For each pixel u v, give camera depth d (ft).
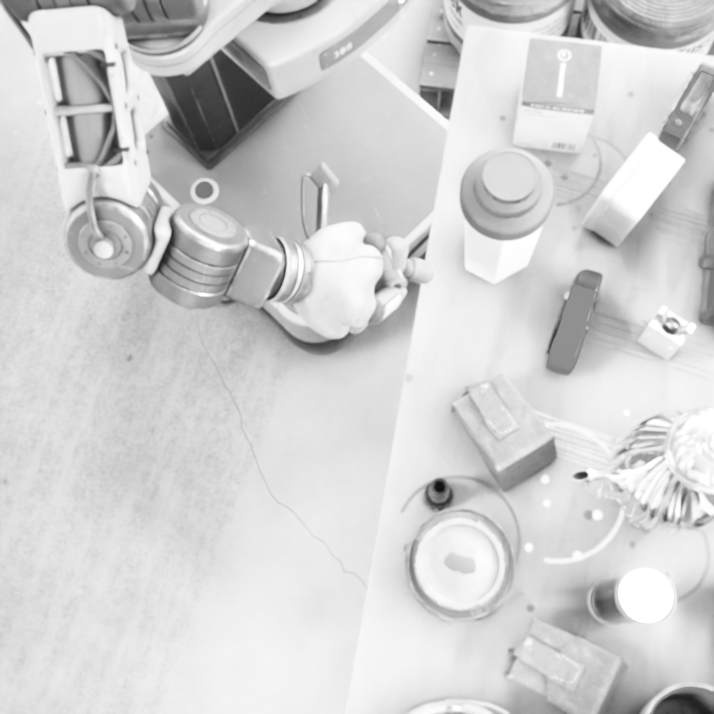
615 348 3.863
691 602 3.597
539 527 3.699
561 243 3.991
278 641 5.980
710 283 3.756
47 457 6.364
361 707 3.566
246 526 6.174
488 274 3.883
